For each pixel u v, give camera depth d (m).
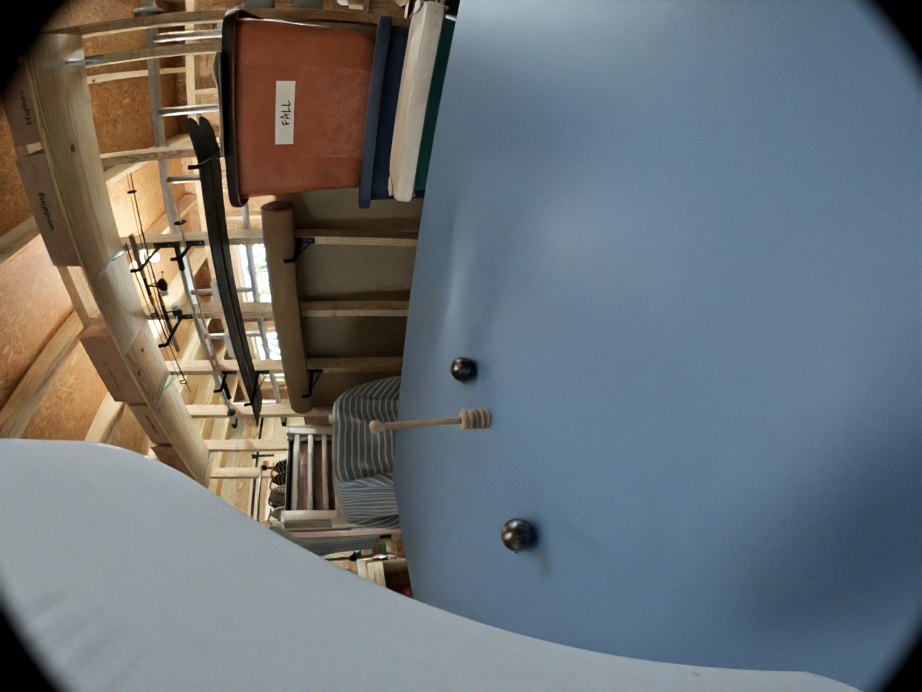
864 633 0.052
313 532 1.811
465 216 0.397
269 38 0.678
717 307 0.116
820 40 0.059
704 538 0.116
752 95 0.087
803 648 0.067
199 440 2.060
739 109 0.094
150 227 2.206
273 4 0.842
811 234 0.079
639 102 0.140
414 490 0.786
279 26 0.670
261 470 2.398
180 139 2.222
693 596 0.115
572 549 0.204
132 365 1.309
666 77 0.121
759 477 0.097
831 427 0.074
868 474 0.062
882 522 0.056
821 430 0.077
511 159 0.278
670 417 0.139
